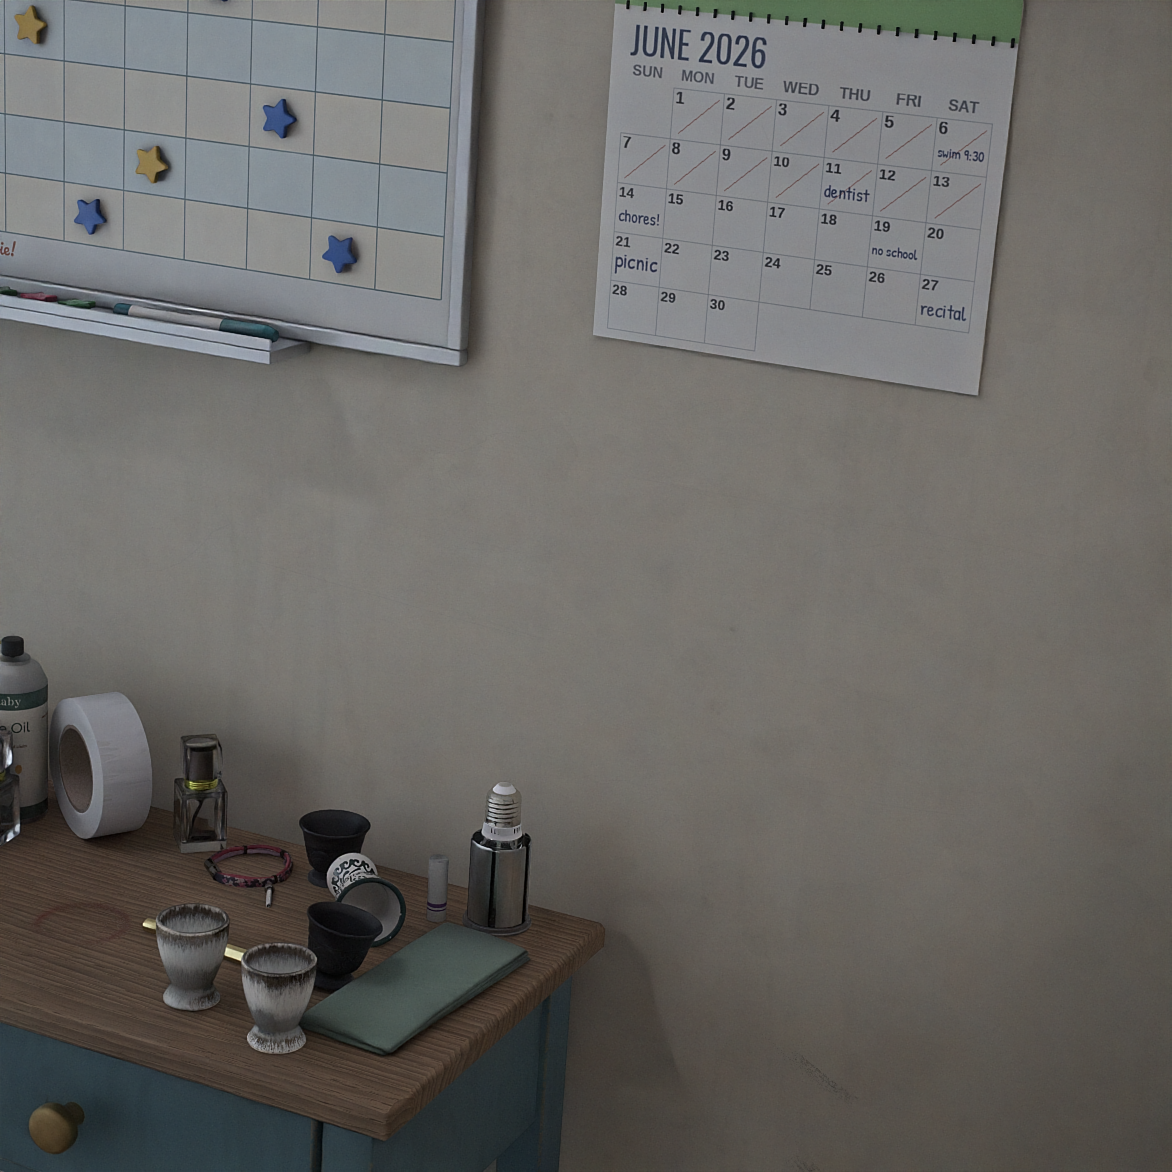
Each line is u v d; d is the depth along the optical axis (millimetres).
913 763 1697
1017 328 1590
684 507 1723
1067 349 1579
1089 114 1536
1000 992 1711
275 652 1903
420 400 1792
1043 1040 1707
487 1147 1751
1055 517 1610
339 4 1729
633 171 1673
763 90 1620
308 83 1755
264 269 1809
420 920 1797
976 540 1637
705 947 1804
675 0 1630
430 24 1703
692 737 1765
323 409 1829
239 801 1953
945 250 1594
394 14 1713
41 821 1924
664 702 1768
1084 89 1534
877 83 1586
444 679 1843
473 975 1693
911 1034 1749
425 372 1785
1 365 1947
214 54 1782
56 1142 1631
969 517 1635
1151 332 1553
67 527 1959
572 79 1679
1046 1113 1719
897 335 1622
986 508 1629
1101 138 1537
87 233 1868
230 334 1779
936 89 1571
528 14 1681
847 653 1697
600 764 1803
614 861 1819
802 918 1764
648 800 1794
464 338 1754
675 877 1800
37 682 1891
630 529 1745
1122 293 1555
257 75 1771
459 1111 1693
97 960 1702
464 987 1675
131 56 1813
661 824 1794
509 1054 1757
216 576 1909
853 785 1720
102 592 1960
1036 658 1640
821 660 1707
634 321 1701
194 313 1840
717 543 1719
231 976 1692
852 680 1701
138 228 1848
